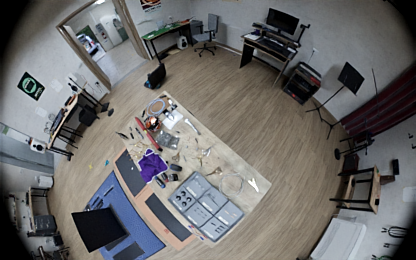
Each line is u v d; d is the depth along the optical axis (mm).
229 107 1741
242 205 564
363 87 689
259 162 1369
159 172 636
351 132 1177
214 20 1706
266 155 1403
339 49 756
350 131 1219
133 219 1025
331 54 930
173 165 619
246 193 595
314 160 1299
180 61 2357
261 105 1746
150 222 1033
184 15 2162
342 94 1144
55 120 870
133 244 815
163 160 694
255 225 1014
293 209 1038
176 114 839
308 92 1683
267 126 1583
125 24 1566
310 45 1141
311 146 1400
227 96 1836
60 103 1000
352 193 686
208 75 2079
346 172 935
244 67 2181
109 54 3526
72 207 846
